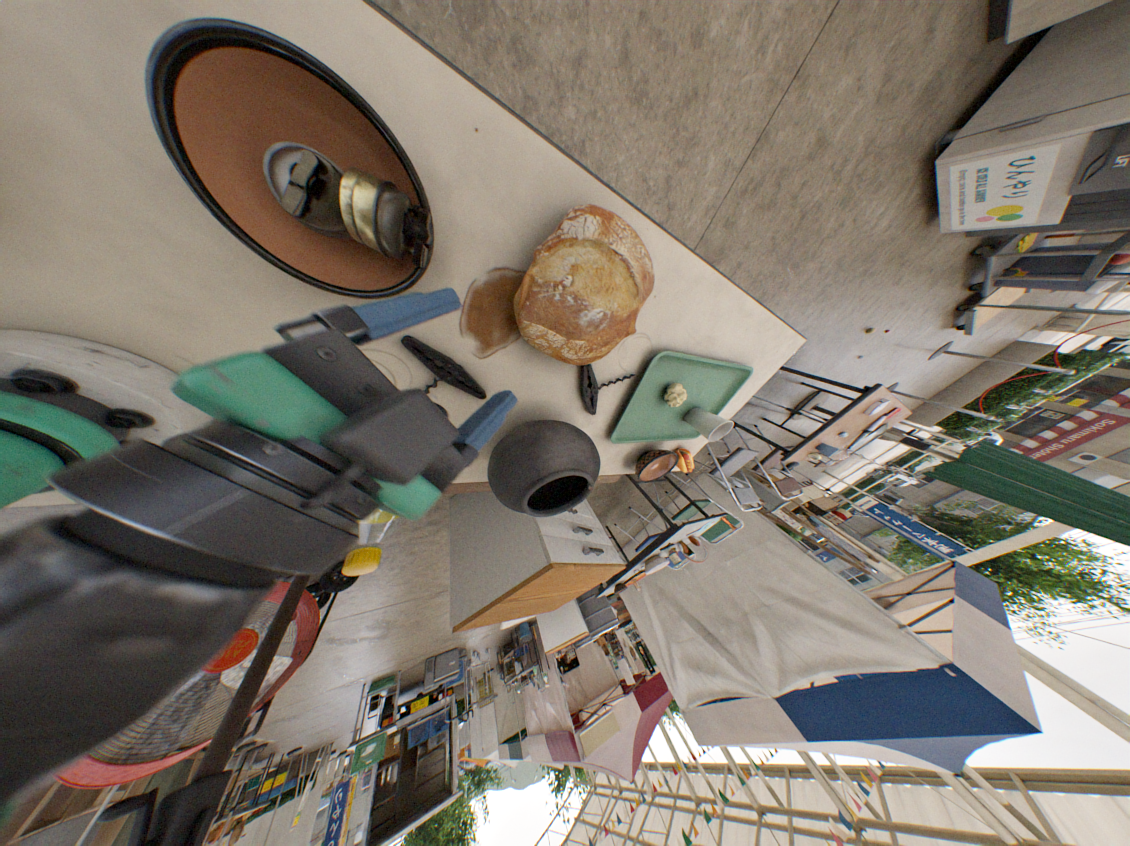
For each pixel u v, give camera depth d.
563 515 1.259
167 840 0.450
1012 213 1.190
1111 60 0.807
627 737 4.638
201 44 0.122
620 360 0.436
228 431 0.055
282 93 0.147
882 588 3.380
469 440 0.124
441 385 0.346
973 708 1.413
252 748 3.956
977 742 1.646
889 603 3.319
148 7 0.137
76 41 0.136
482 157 0.218
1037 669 4.090
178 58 0.122
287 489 0.055
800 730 2.021
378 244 0.177
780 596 2.183
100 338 0.208
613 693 6.824
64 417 0.177
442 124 0.198
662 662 3.184
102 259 0.184
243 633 1.122
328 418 0.067
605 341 0.295
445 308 0.111
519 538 1.029
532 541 0.980
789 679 2.096
